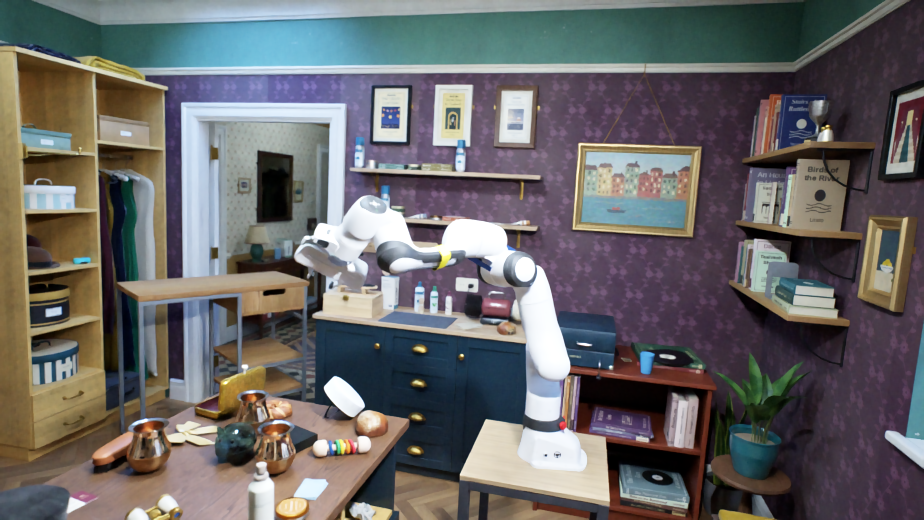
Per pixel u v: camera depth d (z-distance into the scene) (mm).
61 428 3122
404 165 3231
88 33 3713
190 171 3705
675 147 2894
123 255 3615
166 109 3729
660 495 2635
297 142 6417
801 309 2044
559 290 3166
